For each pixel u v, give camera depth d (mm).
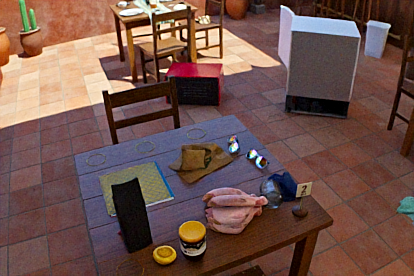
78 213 2394
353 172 2667
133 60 3917
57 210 2418
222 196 1251
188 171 1552
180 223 1312
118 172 1557
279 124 3250
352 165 2734
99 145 3060
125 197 1080
